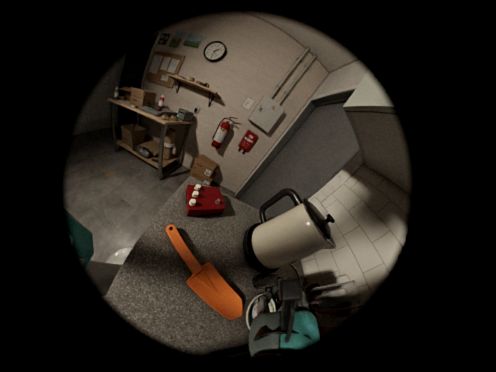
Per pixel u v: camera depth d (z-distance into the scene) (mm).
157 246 137
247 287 162
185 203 250
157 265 113
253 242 235
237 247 239
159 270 108
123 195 668
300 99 829
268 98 837
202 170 1354
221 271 170
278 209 762
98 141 643
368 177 186
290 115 987
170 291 92
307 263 276
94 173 480
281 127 1108
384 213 105
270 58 560
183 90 847
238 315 101
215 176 1713
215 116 1093
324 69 476
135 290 59
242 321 93
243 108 1011
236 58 599
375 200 145
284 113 985
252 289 161
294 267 263
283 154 1094
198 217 244
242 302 124
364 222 160
